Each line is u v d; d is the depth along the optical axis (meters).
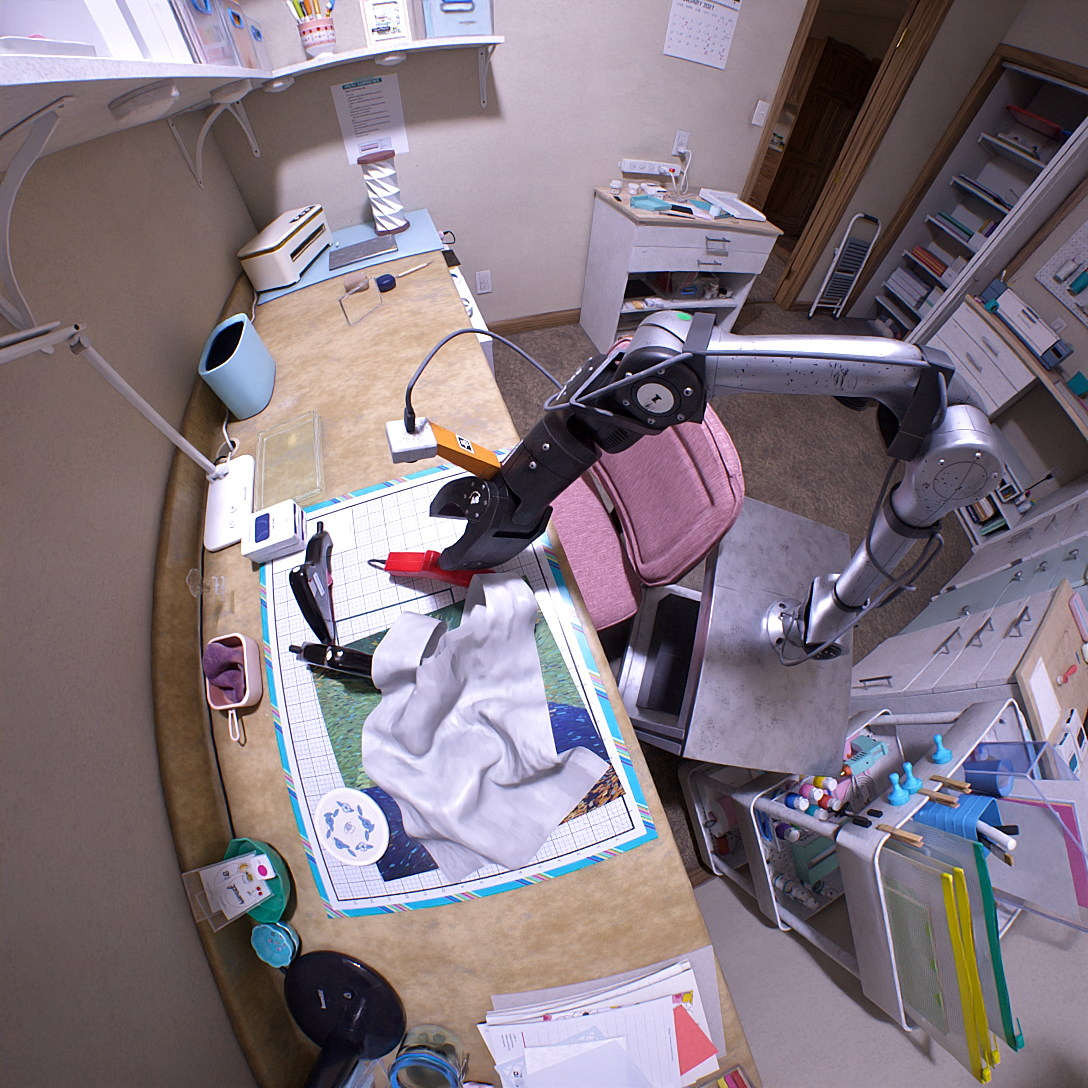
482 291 1.512
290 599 0.476
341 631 0.462
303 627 0.460
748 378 0.207
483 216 1.186
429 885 0.331
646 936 0.308
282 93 0.532
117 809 0.207
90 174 0.219
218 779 0.362
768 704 0.479
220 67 0.224
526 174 1.064
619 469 0.754
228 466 0.563
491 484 0.352
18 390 0.185
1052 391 0.733
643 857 0.357
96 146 0.211
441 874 0.339
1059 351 0.690
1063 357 0.682
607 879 0.346
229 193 0.672
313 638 0.455
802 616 0.461
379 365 0.682
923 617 1.075
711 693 0.488
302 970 0.246
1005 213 0.843
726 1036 0.221
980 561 1.109
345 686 0.429
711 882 0.763
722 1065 0.197
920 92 0.636
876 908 0.238
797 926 0.407
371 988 0.248
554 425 0.307
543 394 1.605
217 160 0.578
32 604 0.191
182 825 0.270
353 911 0.305
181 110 0.346
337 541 0.515
